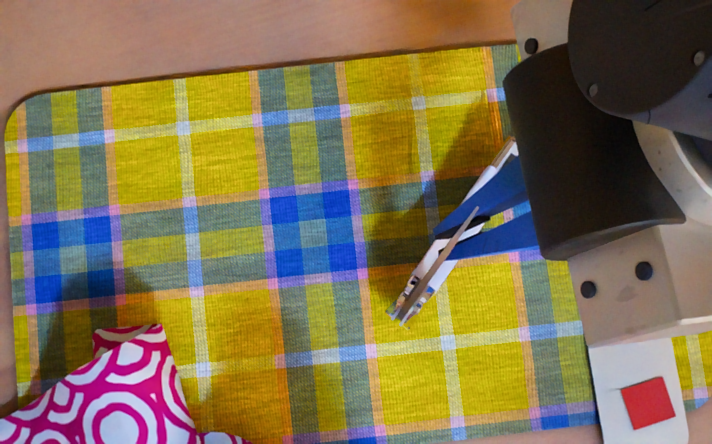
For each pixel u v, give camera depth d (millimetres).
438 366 494
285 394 492
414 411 491
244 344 496
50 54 525
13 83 523
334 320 498
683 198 326
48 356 495
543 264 503
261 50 526
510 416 490
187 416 466
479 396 492
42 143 513
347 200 508
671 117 262
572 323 498
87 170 511
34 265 503
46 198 509
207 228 506
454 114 516
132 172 511
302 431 489
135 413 455
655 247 324
